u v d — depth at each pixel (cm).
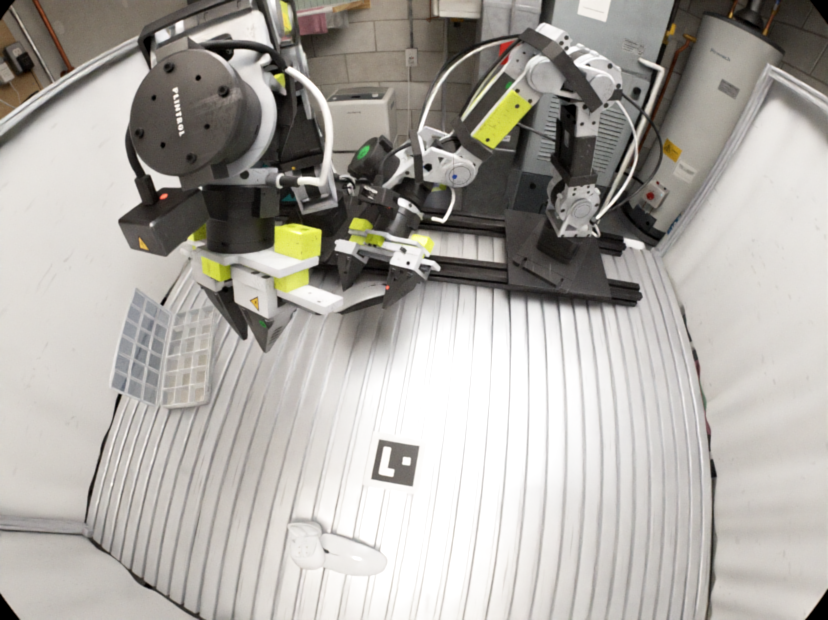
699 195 50.2
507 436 48.1
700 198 50.2
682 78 100.1
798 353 25.0
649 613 26.7
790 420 23.9
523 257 60.8
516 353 55.6
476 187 147.3
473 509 41.5
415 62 149.6
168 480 42.1
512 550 37.4
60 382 34.9
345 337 58.4
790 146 23.7
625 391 50.1
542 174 128.8
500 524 40.1
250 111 12.8
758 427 30.5
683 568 29.8
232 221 19.5
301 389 52.9
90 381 43.0
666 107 136.0
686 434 44.2
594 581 32.9
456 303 63.3
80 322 40.3
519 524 40.5
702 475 38.9
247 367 55.1
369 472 45.1
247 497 42.0
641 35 66.2
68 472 33.4
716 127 94.9
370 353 57.3
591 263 61.1
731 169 40.7
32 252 27.8
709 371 47.1
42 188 27.6
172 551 34.7
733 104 80.3
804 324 24.3
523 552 37.0
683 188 131.5
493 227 69.0
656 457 42.6
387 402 51.5
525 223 67.8
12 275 24.3
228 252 20.3
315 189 54.0
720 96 82.9
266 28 12.6
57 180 30.4
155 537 35.5
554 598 32.2
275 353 56.7
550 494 41.7
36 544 18.9
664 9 54.2
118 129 40.6
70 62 56.5
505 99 32.8
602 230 174.4
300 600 33.1
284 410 50.7
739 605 18.4
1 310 22.6
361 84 169.0
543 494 42.8
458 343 57.1
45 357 32.0
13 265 24.2
